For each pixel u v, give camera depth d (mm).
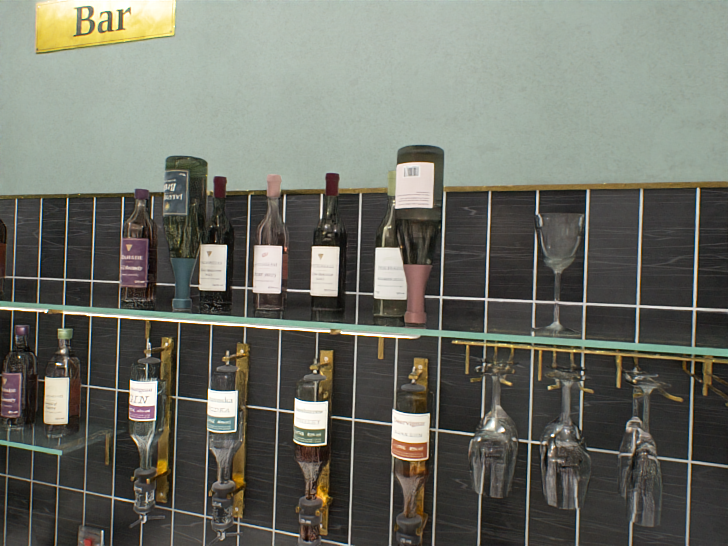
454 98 1219
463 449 1196
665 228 1076
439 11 1232
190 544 1419
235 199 1389
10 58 1654
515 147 1175
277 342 1346
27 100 1629
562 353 1134
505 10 1186
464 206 1203
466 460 1194
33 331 1602
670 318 1071
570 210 1132
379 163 1273
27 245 1614
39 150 1612
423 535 1222
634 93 1102
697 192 1059
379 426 1259
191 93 1443
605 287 1109
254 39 1384
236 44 1401
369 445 1266
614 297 1103
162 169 1470
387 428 1252
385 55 1272
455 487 1201
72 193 1569
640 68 1099
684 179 1071
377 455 1259
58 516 1562
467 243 1200
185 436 1428
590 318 1117
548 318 1143
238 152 1395
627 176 1104
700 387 1053
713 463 1044
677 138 1076
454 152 1217
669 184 1072
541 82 1160
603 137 1119
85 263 1543
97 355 1525
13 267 1631
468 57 1210
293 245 1335
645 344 785
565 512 1128
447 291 1212
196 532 1413
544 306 1146
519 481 1158
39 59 1616
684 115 1073
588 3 1132
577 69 1137
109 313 1156
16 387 1424
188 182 1092
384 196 1262
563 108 1145
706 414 1049
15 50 1648
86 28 1556
